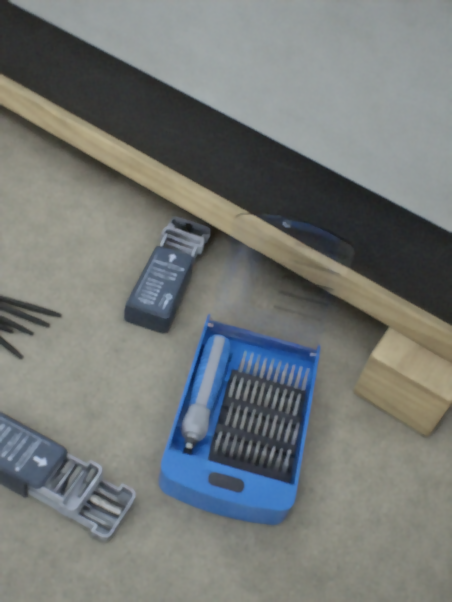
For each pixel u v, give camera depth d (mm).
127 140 765
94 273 767
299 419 675
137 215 835
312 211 686
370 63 551
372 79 558
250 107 633
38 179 847
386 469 670
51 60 759
